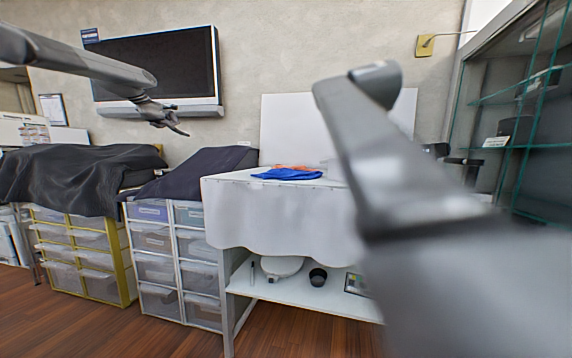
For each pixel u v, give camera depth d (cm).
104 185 70.8
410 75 73.0
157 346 69.5
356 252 43.8
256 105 89.0
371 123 12.4
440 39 68.8
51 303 87.1
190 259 68.8
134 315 82.1
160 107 58.8
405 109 74.2
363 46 74.6
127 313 83.0
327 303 53.2
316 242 45.4
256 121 90.5
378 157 9.4
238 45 85.4
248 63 85.9
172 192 65.0
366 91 23.1
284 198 45.6
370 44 73.9
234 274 64.5
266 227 46.2
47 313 81.9
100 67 36.7
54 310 83.5
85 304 87.1
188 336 73.5
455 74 67.5
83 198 70.6
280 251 47.6
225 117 93.7
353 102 16.1
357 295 56.5
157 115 58.0
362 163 9.3
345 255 43.1
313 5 75.7
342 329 78.2
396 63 21.8
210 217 49.3
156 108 57.9
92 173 71.3
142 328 76.3
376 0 70.8
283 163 86.6
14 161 80.4
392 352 5.5
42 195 76.2
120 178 70.0
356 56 75.8
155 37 82.7
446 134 70.5
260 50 83.6
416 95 73.1
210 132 97.2
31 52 26.6
